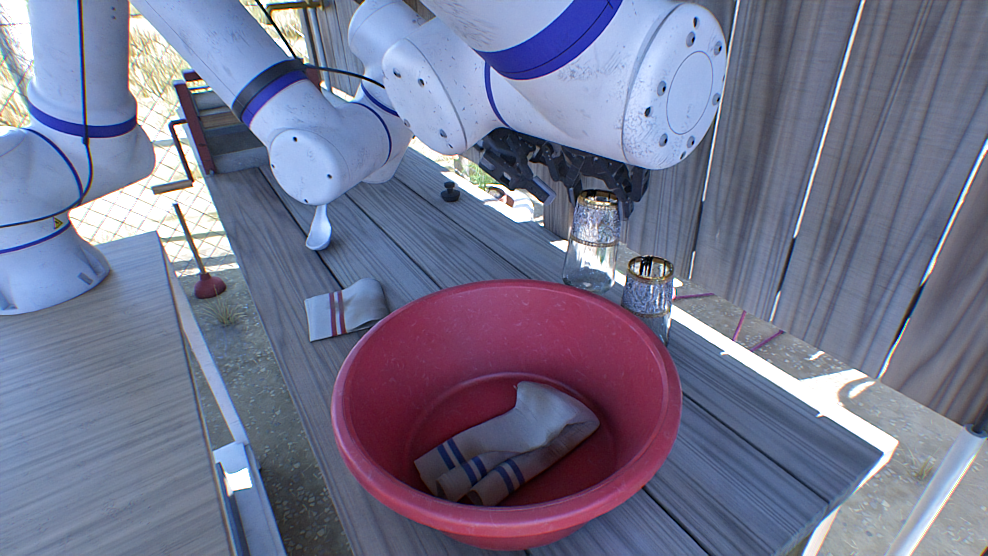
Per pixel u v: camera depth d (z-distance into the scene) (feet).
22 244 2.886
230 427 4.803
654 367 1.822
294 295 3.044
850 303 2.062
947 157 1.650
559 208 3.470
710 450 1.994
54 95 2.886
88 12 2.643
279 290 3.097
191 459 2.046
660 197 2.739
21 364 2.588
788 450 1.986
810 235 2.113
